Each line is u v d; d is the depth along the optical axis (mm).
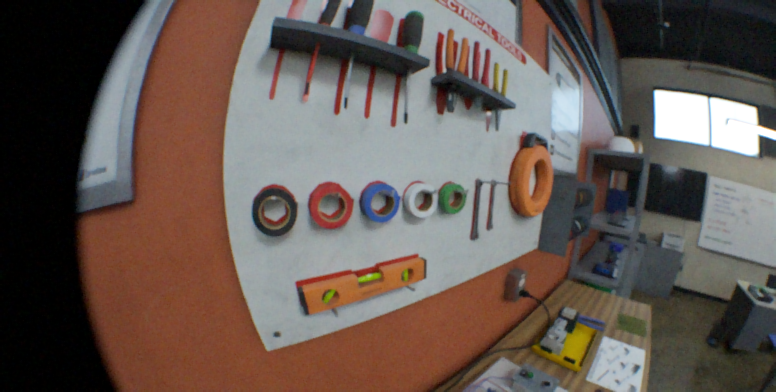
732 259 1999
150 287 80
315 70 214
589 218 1164
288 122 212
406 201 370
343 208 289
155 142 75
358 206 318
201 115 123
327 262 294
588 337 801
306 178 250
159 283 94
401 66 283
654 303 2470
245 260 198
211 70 111
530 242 820
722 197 2096
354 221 318
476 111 464
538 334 843
